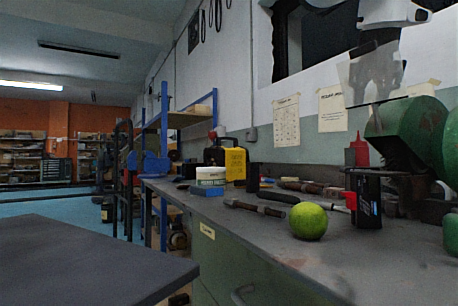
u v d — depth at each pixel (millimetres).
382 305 198
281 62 1604
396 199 530
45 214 4056
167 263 201
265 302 353
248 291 375
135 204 3658
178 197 725
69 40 3946
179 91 3189
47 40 3943
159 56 4427
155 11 3166
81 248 235
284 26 1587
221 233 488
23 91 6999
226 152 1101
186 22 2953
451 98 677
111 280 174
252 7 1615
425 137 361
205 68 2365
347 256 295
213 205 605
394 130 336
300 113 1202
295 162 1229
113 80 6026
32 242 252
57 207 4613
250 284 383
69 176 7768
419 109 357
